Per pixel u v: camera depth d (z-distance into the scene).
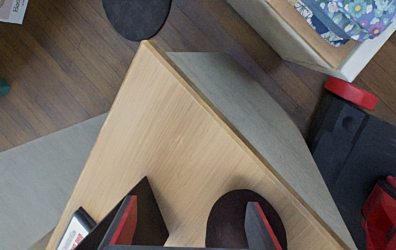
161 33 1.208
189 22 1.155
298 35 0.284
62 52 1.411
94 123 0.850
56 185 0.602
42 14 1.397
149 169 0.332
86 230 0.368
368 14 0.181
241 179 0.295
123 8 1.209
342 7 0.190
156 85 0.303
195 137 0.302
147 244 0.296
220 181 0.304
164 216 0.341
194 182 0.315
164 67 0.295
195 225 0.329
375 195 0.794
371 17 0.181
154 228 0.317
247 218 0.169
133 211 0.159
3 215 0.487
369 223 0.754
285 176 0.389
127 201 0.158
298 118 1.096
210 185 0.309
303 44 0.306
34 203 0.540
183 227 0.335
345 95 0.853
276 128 0.635
